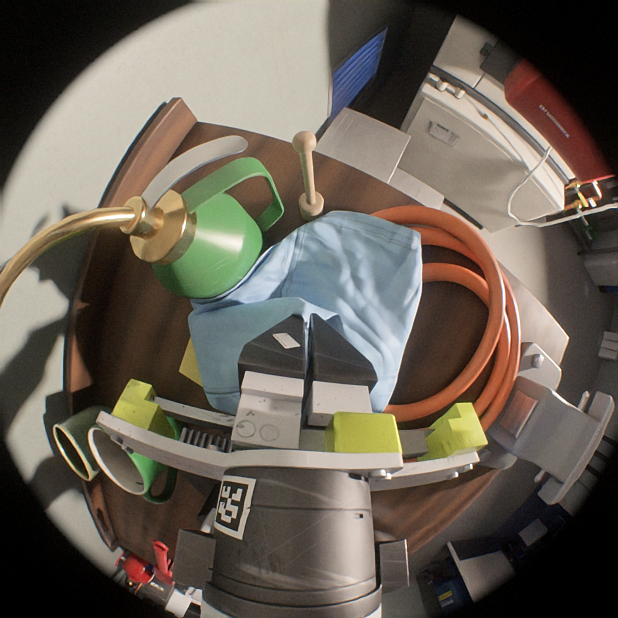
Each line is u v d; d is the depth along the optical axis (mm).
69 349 168
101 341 217
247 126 318
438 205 817
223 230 121
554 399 132
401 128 681
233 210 128
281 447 66
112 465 140
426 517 223
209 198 98
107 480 242
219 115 241
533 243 1008
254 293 168
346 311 171
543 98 135
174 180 72
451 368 205
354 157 607
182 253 105
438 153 700
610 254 634
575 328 1029
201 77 159
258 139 194
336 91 533
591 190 548
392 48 594
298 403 81
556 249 996
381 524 225
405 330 174
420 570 1243
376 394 173
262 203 199
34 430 111
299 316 129
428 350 205
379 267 175
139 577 269
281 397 80
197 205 97
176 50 97
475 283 182
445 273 182
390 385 182
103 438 145
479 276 185
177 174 72
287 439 69
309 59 292
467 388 206
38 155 53
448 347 204
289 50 229
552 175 432
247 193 199
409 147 764
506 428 165
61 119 53
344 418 69
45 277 121
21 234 74
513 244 1018
